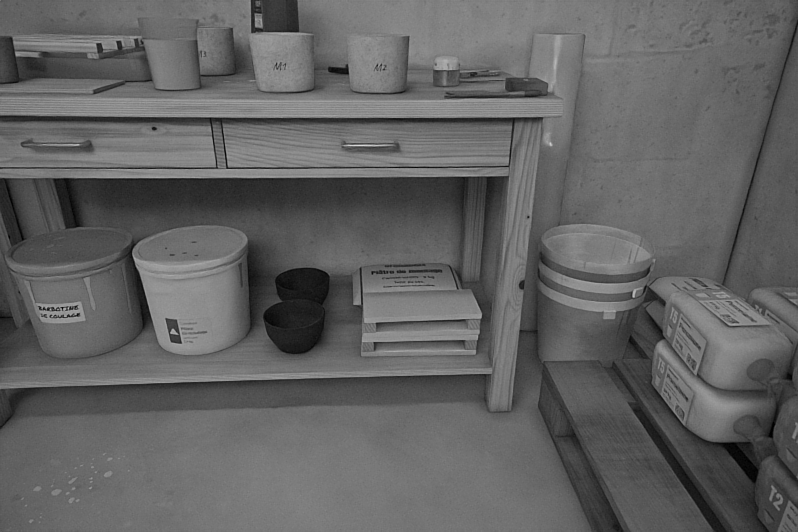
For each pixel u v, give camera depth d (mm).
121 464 1317
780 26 1681
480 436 1405
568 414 1275
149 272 1371
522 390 1576
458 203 1848
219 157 1179
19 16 1562
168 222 1820
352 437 1398
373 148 1188
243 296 1505
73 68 1290
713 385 1124
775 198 1766
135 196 1782
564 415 1346
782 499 936
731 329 1112
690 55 1697
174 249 1445
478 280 1885
